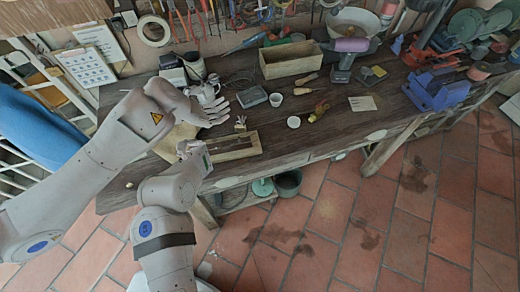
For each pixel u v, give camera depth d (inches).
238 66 43.34
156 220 16.91
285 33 42.07
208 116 27.38
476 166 64.54
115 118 16.53
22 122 37.88
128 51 39.28
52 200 16.59
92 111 45.41
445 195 60.51
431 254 53.72
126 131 17.04
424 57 45.58
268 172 40.49
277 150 34.17
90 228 58.52
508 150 66.70
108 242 56.76
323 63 43.24
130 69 41.18
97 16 25.57
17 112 36.77
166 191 18.00
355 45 34.16
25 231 16.07
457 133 69.98
